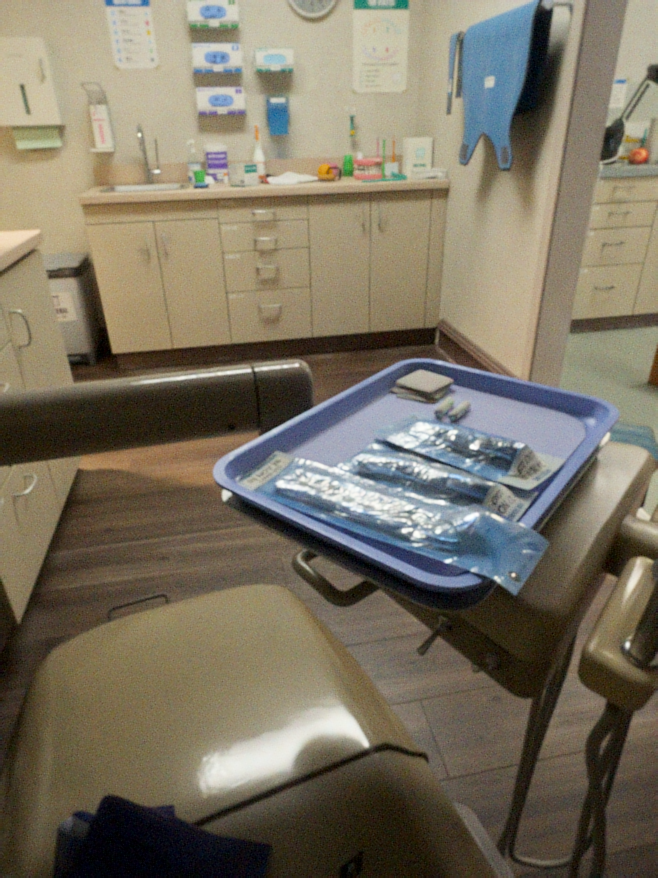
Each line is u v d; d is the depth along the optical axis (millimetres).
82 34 2810
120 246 2780
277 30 2947
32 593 1607
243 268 2932
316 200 2847
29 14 2739
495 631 423
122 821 509
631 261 3273
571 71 1847
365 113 3196
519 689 430
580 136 1926
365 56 3069
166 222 2768
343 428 581
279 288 3013
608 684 373
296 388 616
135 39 2856
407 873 498
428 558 404
